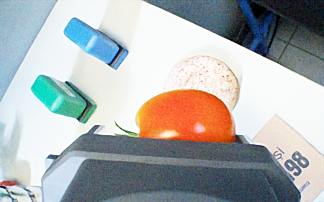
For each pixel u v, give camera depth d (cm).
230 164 14.8
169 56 36.5
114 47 36.6
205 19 81.1
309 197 27.9
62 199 11.8
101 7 41.8
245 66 32.9
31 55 45.1
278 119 30.4
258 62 32.4
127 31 39.4
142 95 36.8
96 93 39.3
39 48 44.8
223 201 9.0
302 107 29.9
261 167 14.8
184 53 35.8
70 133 39.7
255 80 32.2
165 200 8.6
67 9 44.2
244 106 32.1
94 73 40.1
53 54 43.4
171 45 36.7
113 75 38.9
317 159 28.3
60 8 44.7
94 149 15.3
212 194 12.6
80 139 16.3
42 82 35.4
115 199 9.1
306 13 53.9
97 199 11.8
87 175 13.4
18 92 44.7
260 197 12.5
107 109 38.3
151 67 37.1
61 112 35.1
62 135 40.1
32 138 42.0
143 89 36.9
